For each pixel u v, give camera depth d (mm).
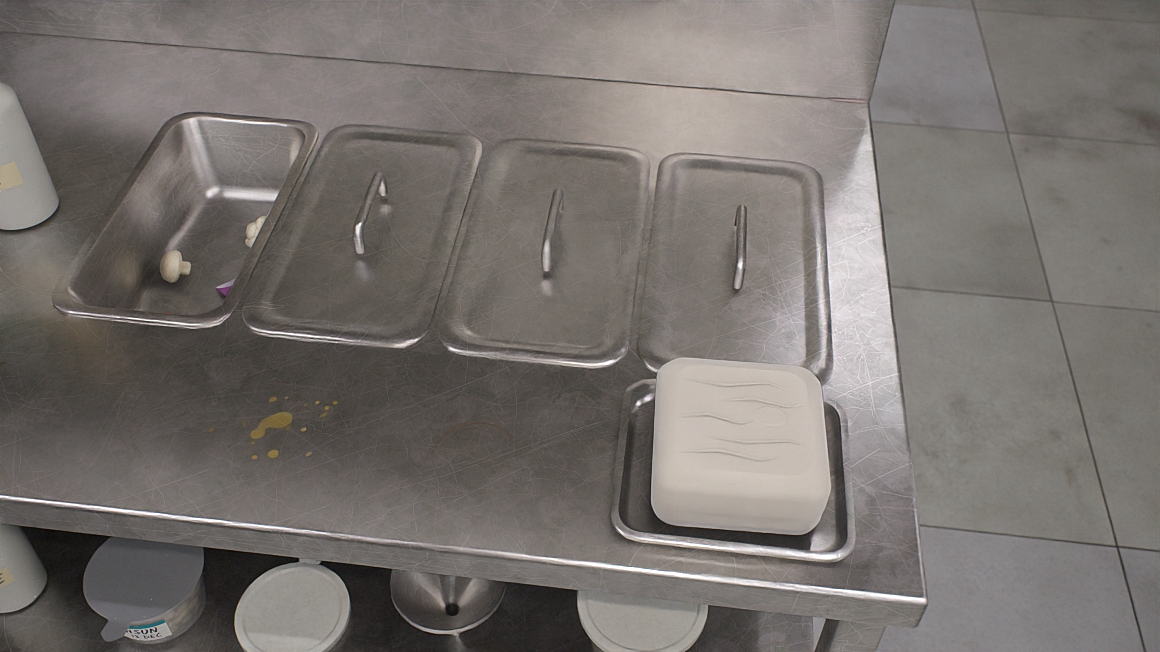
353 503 863
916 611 817
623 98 1266
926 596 814
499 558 834
